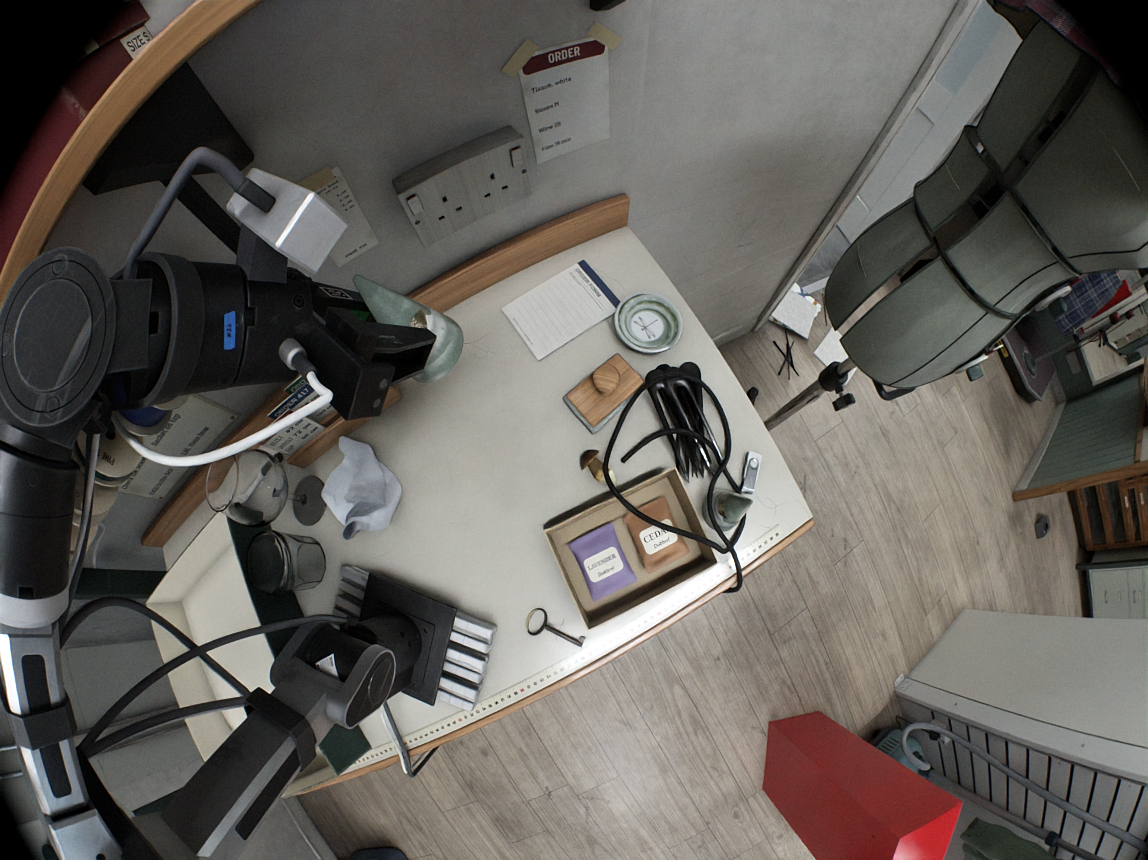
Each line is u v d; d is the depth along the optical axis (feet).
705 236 2.308
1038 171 0.335
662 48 0.888
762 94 1.215
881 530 4.386
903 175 3.327
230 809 0.406
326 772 1.263
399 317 0.708
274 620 1.300
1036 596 4.169
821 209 2.509
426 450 1.629
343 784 3.858
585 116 1.111
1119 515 3.245
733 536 1.579
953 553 4.327
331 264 1.144
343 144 0.761
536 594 1.545
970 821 2.168
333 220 0.355
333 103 0.616
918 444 4.565
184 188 0.339
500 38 0.683
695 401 1.580
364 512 1.392
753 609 4.259
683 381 1.575
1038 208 0.415
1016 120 0.297
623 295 1.739
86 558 0.985
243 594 1.512
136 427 0.582
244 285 0.367
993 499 4.447
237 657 1.459
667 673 4.158
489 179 1.111
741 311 4.005
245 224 0.331
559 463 1.621
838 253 5.035
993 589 4.225
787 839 3.757
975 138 0.591
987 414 4.670
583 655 1.508
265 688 1.442
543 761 3.995
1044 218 0.416
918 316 1.075
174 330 0.256
